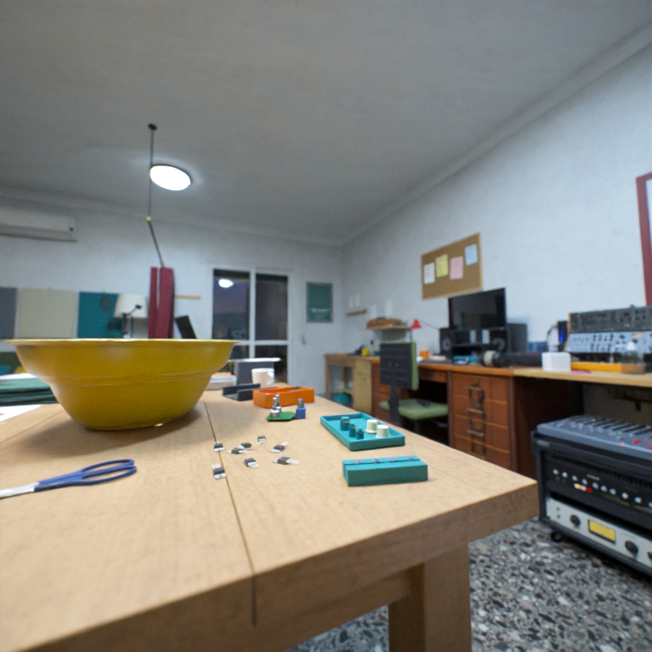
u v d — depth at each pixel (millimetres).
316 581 174
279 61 1977
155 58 1950
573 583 1113
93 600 144
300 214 4291
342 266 5378
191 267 4374
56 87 2163
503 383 1783
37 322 3570
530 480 266
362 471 260
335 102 2314
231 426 451
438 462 308
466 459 316
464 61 1986
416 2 1641
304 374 4998
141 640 138
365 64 2002
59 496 244
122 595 146
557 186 2243
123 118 2461
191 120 2488
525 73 2077
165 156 2958
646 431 1276
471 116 2466
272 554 174
